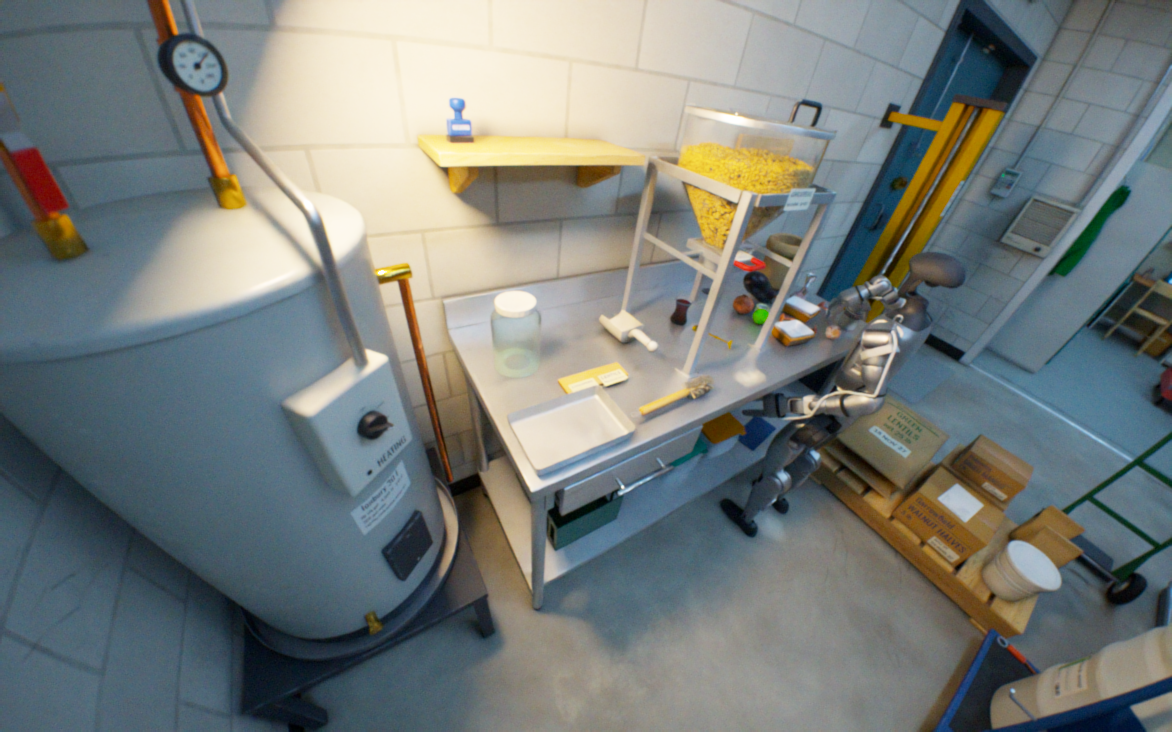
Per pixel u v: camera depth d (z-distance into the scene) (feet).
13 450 1.503
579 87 3.040
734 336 4.221
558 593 4.579
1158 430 8.905
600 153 2.785
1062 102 7.266
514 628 4.224
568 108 3.098
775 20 3.567
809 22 3.779
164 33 1.275
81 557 1.716
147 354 1.124
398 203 2.861
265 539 1.821
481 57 2.571
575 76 2.972
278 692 2.578
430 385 2.981
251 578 1.981
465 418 4.633
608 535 4.581
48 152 1.704
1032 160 7.988
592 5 2.717
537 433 2.798
